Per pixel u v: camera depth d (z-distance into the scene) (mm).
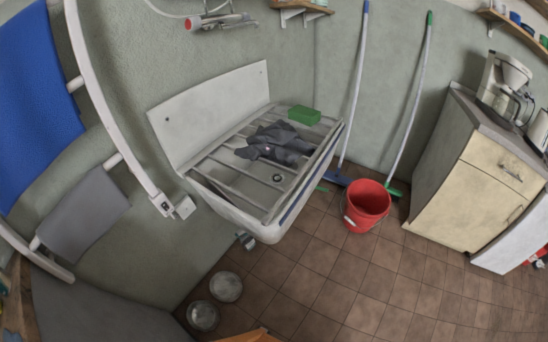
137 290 514
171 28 352
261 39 655
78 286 252
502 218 401
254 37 619
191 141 563
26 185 120
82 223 255
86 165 297
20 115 84
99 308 268
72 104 187
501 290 366
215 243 912
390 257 885
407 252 880
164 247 608
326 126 644
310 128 801
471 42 413
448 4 370
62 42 135
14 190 93
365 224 937
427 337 458
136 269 501
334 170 1466
